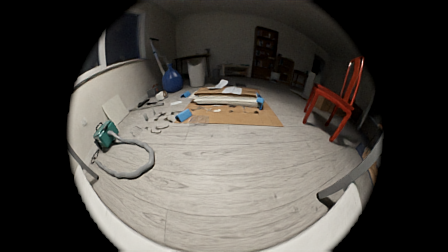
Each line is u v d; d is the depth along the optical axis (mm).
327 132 669
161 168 402
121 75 629
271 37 1830
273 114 842
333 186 171
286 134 628
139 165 387
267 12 906
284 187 339
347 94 303
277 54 2291
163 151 488
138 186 293
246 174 409
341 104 341
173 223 213
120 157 389
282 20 1059
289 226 190
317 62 2551
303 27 870
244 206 295
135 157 422
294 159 456
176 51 2137
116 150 424
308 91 1848
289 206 263
